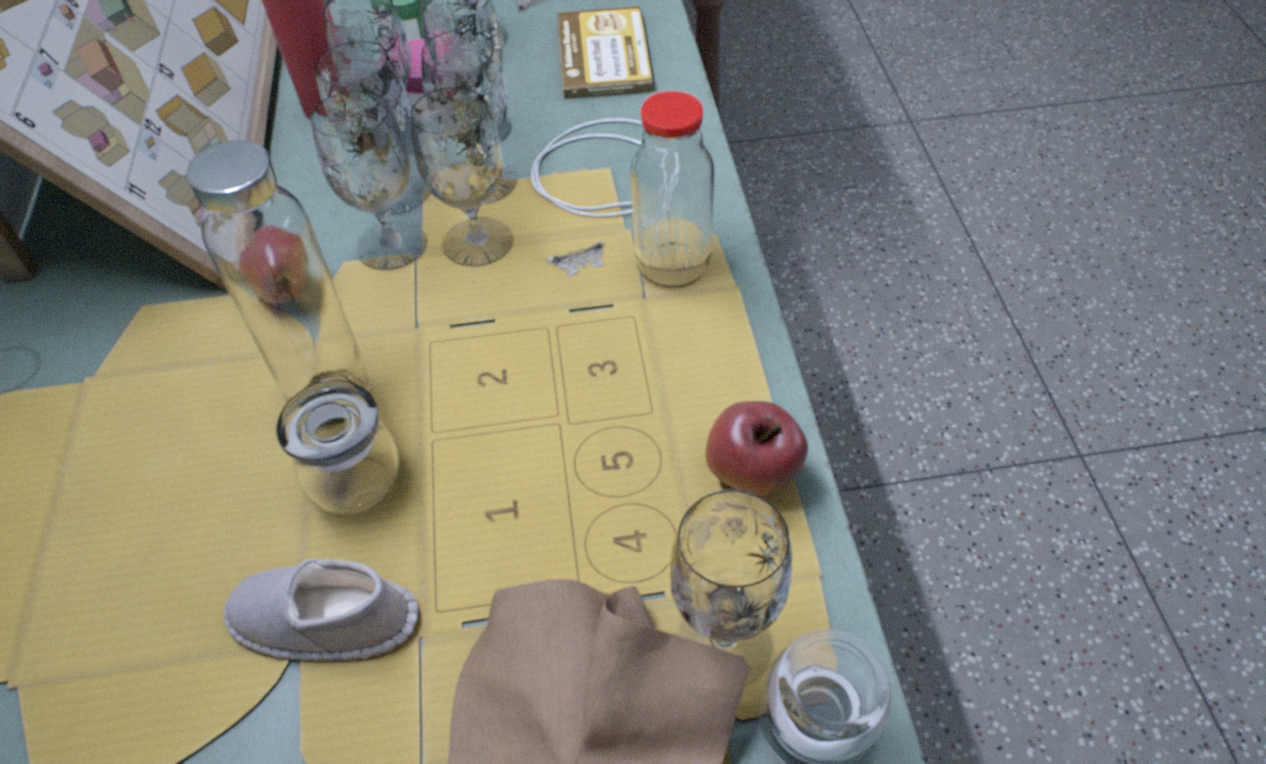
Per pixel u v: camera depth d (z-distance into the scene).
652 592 0.657
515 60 1.036
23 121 0.715
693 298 0.819
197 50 0.932
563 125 0.967
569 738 0.565
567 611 0.601
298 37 0.900
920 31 2.387
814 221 1.987
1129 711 1.371
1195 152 2.094
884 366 1.755
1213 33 2.359
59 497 0.712
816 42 2.368
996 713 1.373
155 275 0.852
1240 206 1.990
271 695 0.622
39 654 0.638
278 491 0.711
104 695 0.621
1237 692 1.384
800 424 0.742
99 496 0.711
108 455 0.733
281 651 0.632
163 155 0.826
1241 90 2.222
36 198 0.916
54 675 0.630
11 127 0.704
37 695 0.622
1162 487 1.591
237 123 0.934
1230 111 2.176
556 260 0.845
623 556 0.674
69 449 0.738
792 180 2.064
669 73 1.016
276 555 0.679
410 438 0.738
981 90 2.240
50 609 0.658
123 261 0.863
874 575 1.506
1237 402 1.692
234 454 0.732
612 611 0.583
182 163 0.842
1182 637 1.435
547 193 0.902
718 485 0.707
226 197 0.570
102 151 0.768
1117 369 1.741
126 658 0.636
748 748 0.596
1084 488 1.593
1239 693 1.383
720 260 0.845
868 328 1.810
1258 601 1.467
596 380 0.768
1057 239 1.942
